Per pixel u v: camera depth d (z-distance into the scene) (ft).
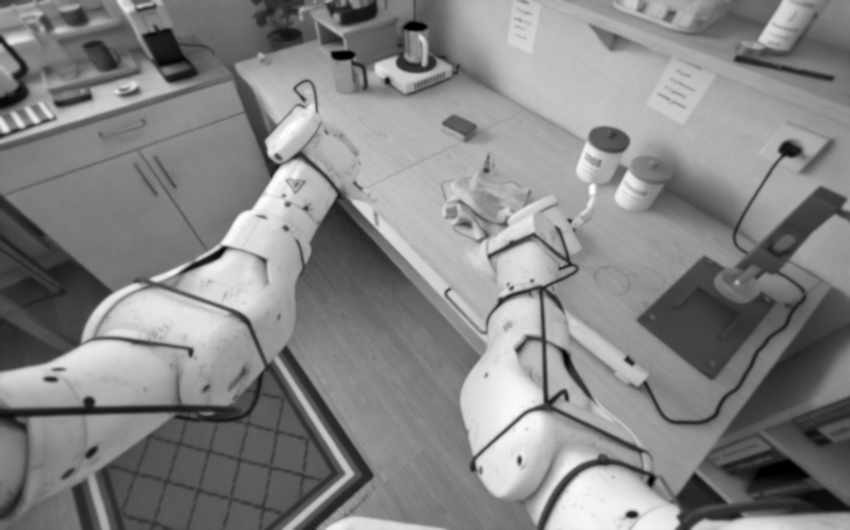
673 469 2.048
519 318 1.371
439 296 5.267
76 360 0.909
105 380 0.893
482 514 4.387
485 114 4.145
